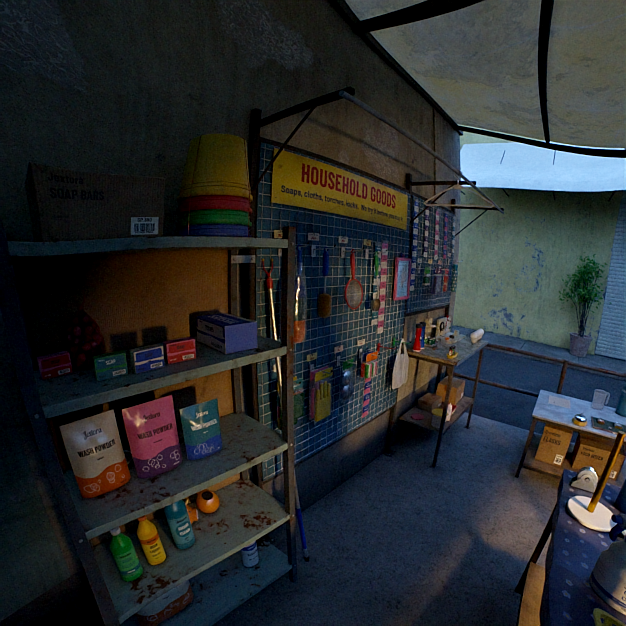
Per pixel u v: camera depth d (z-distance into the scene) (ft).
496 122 7.128
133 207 2.182
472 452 8.597
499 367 16.172
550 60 4.359
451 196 9.146
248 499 4.400
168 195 3.235
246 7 3.204
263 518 4.047
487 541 5.341
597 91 4.524
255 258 4.212
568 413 6.738
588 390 12.855
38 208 1.656
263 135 3.955
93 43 2.309
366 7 4.333
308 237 4.813
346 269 5.690
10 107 2.052
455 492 6.959
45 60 2.139
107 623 2.320
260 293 4.385
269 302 4.377
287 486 4.046
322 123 4.693
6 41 2.017
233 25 3.138
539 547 3.863
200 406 3.344
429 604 4.127
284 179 4.209
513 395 12.542
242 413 4.516
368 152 5.736
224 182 2.774
